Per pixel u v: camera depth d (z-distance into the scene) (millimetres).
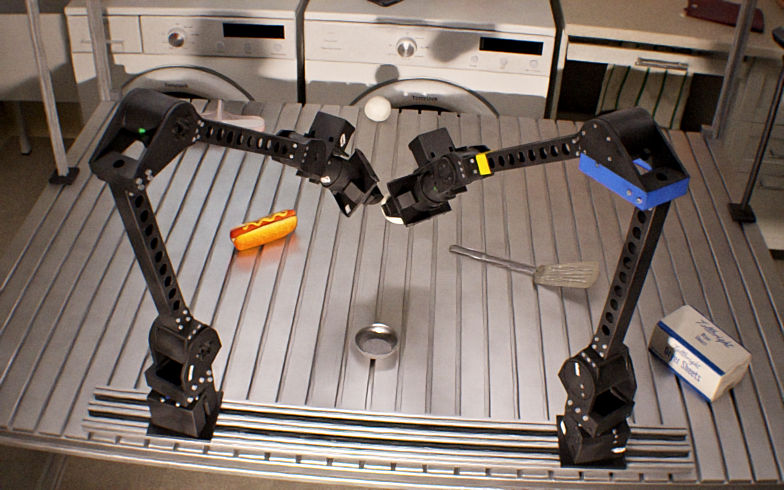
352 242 1820
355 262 1769
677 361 1523
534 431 1421
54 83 2719
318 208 1931
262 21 2317
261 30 2332
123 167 1052
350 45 2345
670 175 1069
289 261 1764
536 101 2416
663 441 1390
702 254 1826
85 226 1834
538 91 2395
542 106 2424
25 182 3307
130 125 1077
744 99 2592
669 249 1838
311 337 1594
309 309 1654
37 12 1711
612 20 2488
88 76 2465
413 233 1851
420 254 1796
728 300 1713
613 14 2526
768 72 2531
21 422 1395
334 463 1369
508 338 1608
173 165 2030
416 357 1563
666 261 1803
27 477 2200
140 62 2426
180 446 1380
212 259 1761
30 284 1695
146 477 2235
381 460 1372
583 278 1769
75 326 1589
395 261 1775
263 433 1408
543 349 1588
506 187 1999
